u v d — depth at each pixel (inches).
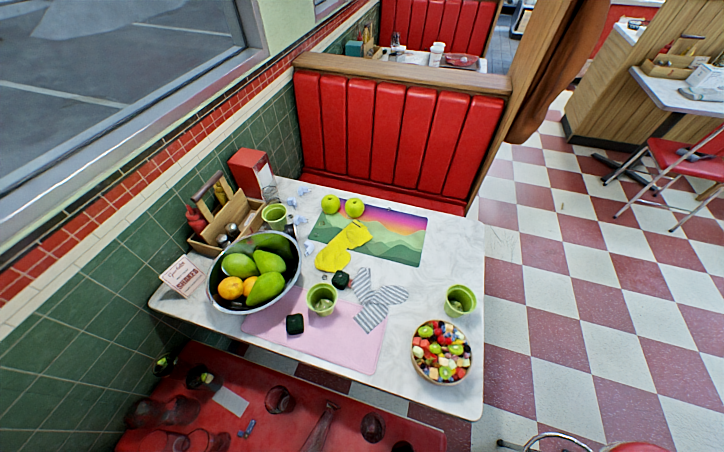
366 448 33.81
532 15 44.27
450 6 93.46
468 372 26.37
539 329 61.33
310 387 38.07
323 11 60.73
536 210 85.02
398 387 28.10
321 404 36.71
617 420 50.65
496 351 58.25
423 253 38.81
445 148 53.52
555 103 130.42
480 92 47.02
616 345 59.25
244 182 42.93
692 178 95.57
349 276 34.97
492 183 93.00
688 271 71.34
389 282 35.81
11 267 21.43
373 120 54.62
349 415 35.96
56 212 23.39
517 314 63.52
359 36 78.55
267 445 33.91
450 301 34.10
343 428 35.07
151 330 35.70
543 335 60.49
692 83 75.66
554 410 51.57
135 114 30.50
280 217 41.98
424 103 48.83
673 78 78.47
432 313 33.17
